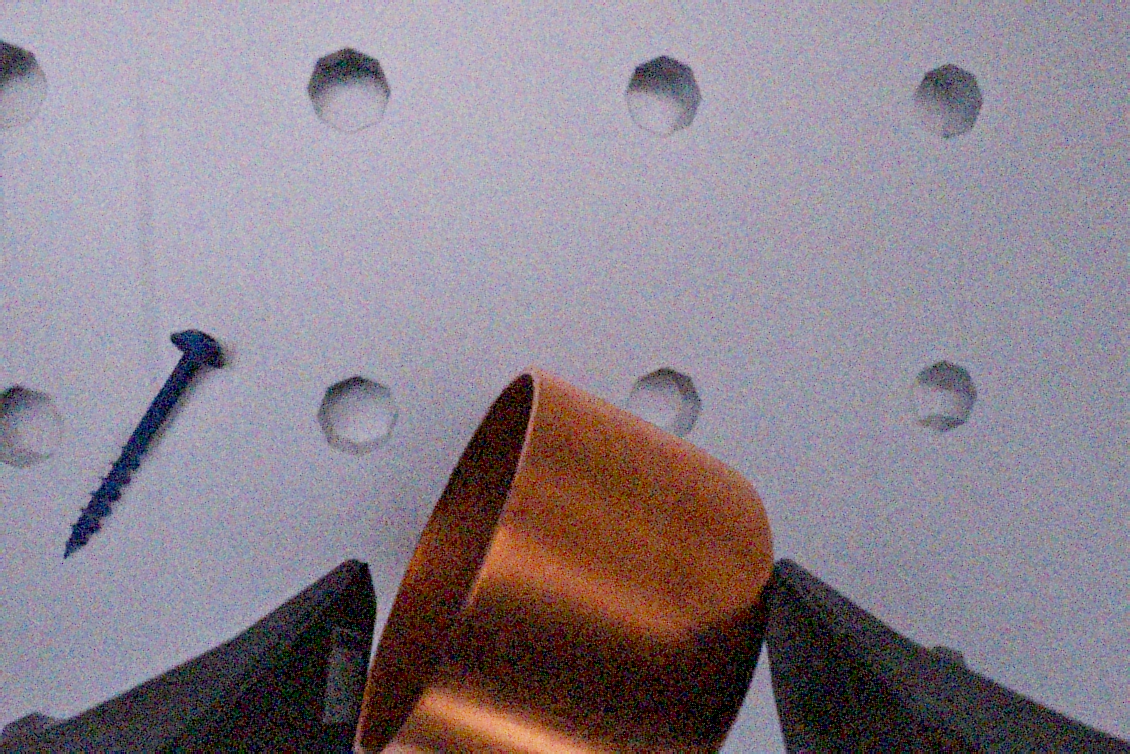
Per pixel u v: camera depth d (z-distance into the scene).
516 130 0.172
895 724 0.095
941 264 0.187
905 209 0.185
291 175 0.167
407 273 0.171
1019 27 0.186
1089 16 0.188
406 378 0.172
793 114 0.180
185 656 0.170
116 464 0.161
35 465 0.164
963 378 0.192
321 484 0.171
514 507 0.122
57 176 0.161
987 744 0.081
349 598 0.134
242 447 0.169
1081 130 0.189
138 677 0.169
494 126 0.171
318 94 0.178
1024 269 0.189
